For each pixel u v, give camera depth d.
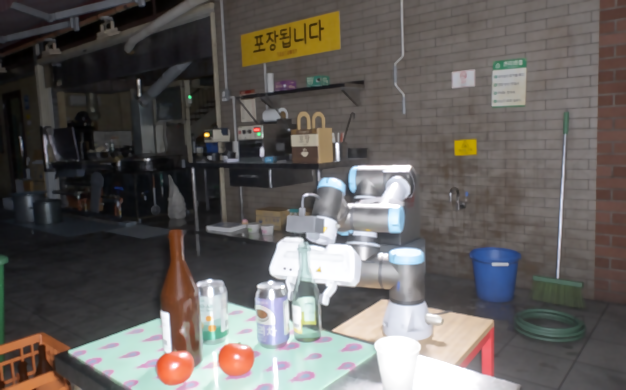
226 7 4.688
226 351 0.838
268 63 4.406
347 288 3.293
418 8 3.411
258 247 4.636
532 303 2.873
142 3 5.264
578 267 2.922
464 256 3.384
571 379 1.997
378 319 1.327
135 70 5.934
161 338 1.035
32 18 6.414
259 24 4.427
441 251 3.494
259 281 3.536
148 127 7.330
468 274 3.379
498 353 2.253
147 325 1.111
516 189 3.109
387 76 3.628
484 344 1.231
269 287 0.969
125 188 6.387
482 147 3.222
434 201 3.488
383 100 3.672
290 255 1.051
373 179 1.291
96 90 7.994
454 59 3.282
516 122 3.065
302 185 4.295
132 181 6.254
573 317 2.482
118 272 3.944
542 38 2.917
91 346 1.009
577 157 2.863
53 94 7.949
